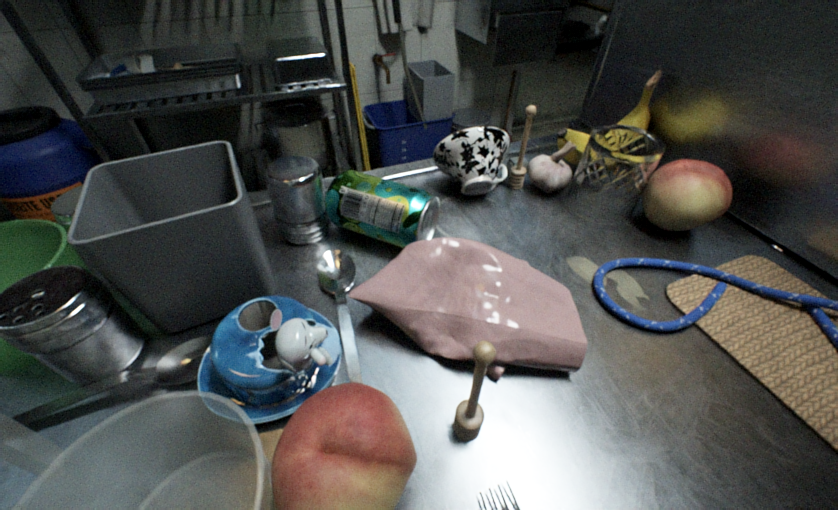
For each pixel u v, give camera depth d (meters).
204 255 0.275
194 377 0.278
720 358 0.300
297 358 0.235
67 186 1.368
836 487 0.233
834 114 0.334
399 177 0.494
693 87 0.442
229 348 0.249
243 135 1.849
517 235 0.413
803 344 0.307
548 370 0.292
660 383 0.284
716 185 0.373
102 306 0.260
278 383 0.243
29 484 0.233
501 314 0.281
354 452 0.181
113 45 1.443
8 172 1.248
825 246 0.362
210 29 1.521
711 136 0.436
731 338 0.311
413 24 1.785
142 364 0.295
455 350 0.283
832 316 0.329
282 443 0.192
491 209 0.449
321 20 1.645
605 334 0.317
